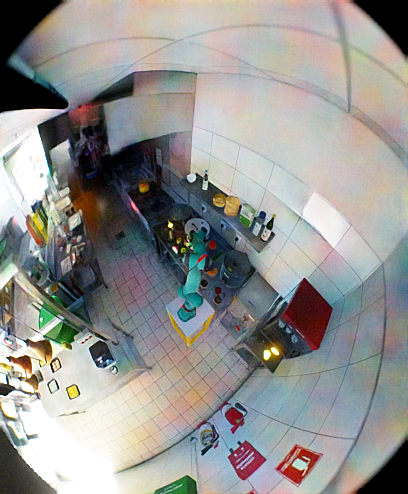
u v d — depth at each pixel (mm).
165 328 2241
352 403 261
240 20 134
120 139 1160
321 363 749
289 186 1140
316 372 724
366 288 740
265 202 1412
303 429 388
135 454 915
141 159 3358
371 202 616
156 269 2835
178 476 465
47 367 788
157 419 1386
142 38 223
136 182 2937
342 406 303
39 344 472
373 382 228
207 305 1680
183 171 2237
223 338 2253
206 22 163
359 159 579
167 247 2093
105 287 2454
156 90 1054
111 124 996
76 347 1088
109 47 204
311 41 111
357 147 552
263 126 1047
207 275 1916
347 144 605
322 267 1165
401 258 410
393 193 432
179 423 1401
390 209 490
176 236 2223
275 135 1013
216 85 1109
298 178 1040
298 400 644
